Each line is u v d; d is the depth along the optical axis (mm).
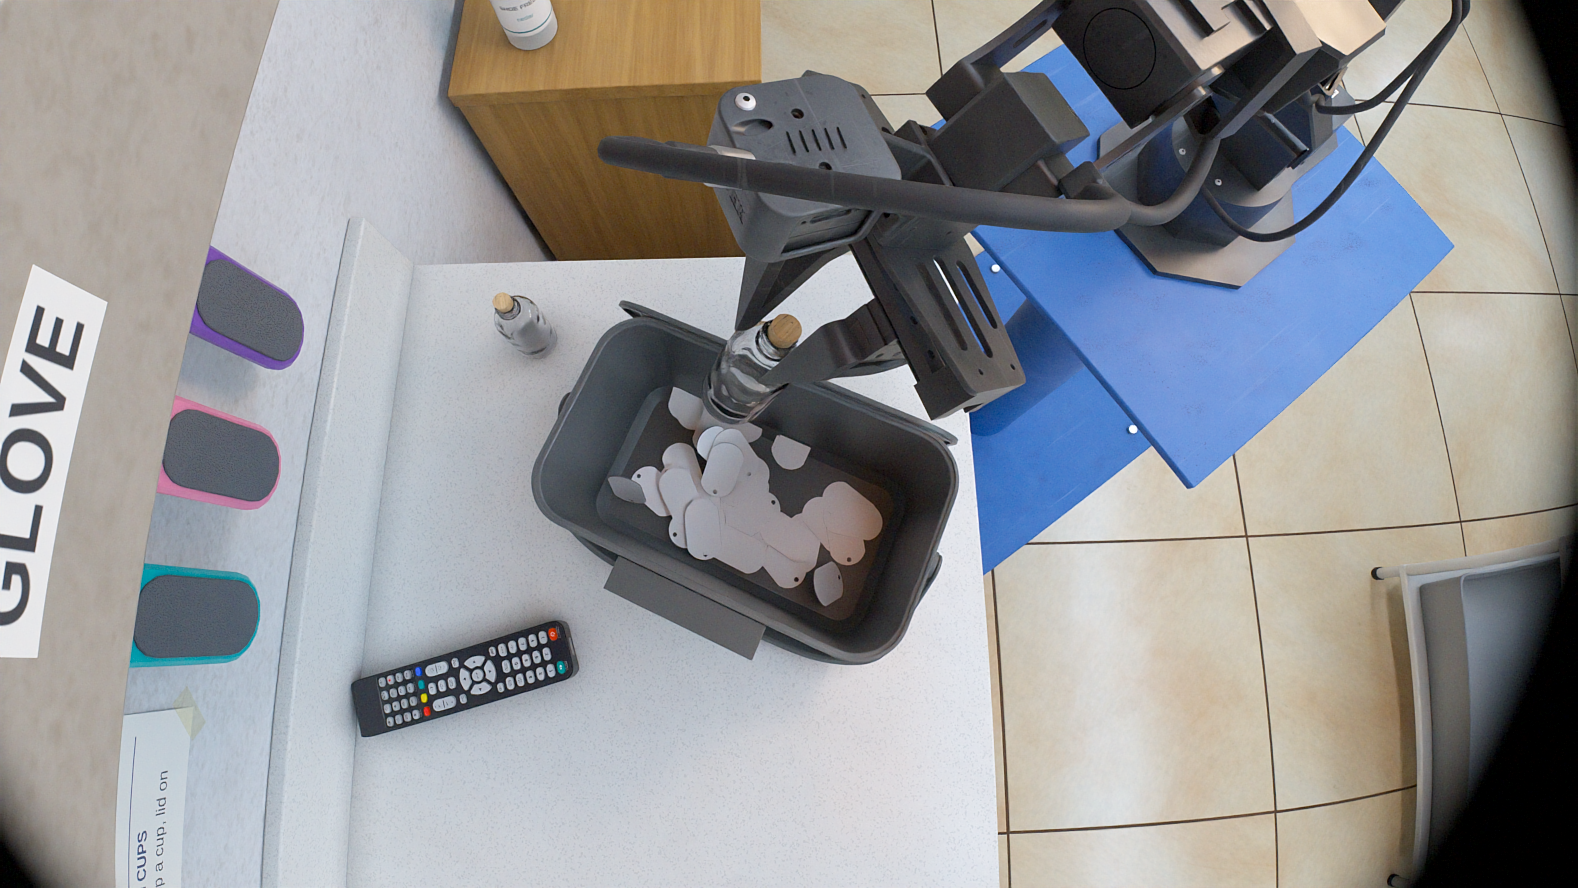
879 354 302
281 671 532
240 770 482
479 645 606
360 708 595
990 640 1422
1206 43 212
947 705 586
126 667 119
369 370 656
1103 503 1486
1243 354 677
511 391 695
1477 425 1465
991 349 282
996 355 282
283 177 558
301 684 537
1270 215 709
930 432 503
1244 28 218
